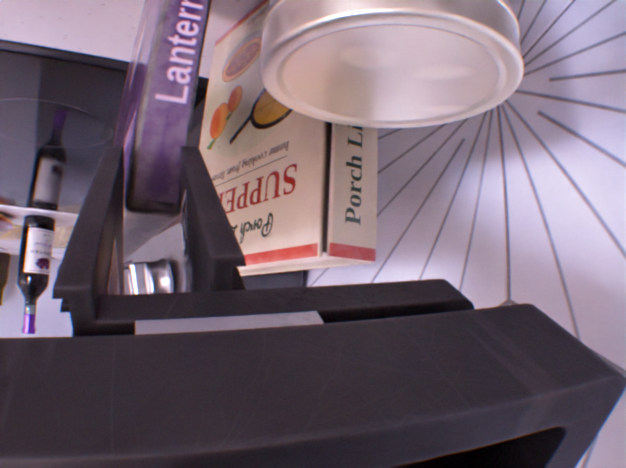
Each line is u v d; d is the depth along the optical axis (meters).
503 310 0.063
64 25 0.319
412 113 0.181
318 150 0.217
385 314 0.069
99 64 0.385
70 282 0.056
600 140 0.217
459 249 0.292
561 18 0.240
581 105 0.228
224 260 0.067
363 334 0.055
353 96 0.169
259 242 0.245
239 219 0.266
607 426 0.191
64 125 0.518
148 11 0.203
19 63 0.370
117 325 0.058
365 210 0.217
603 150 0.216
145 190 0.126
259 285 0.412
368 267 0.368
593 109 0.222
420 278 0.318
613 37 0.212
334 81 0.158
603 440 0.191
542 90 0.250
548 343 0.055
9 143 0.573
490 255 0.271
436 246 0.310
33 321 1.026
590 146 0.222
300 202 0.221
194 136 0.534
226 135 0.299
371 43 0.133
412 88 0.160
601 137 0.217
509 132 0.269
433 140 0.325
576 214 0.226
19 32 0.322
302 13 0.127
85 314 0.056
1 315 1.931
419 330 0.057
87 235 0.069
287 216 0.228
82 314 0.056
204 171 0.107
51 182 0.766
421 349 0.053
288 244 0.223
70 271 0.058
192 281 0.099
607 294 0.205
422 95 0.165
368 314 0.068
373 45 0.134
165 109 0.131
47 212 1.022
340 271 0.399
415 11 0.116
